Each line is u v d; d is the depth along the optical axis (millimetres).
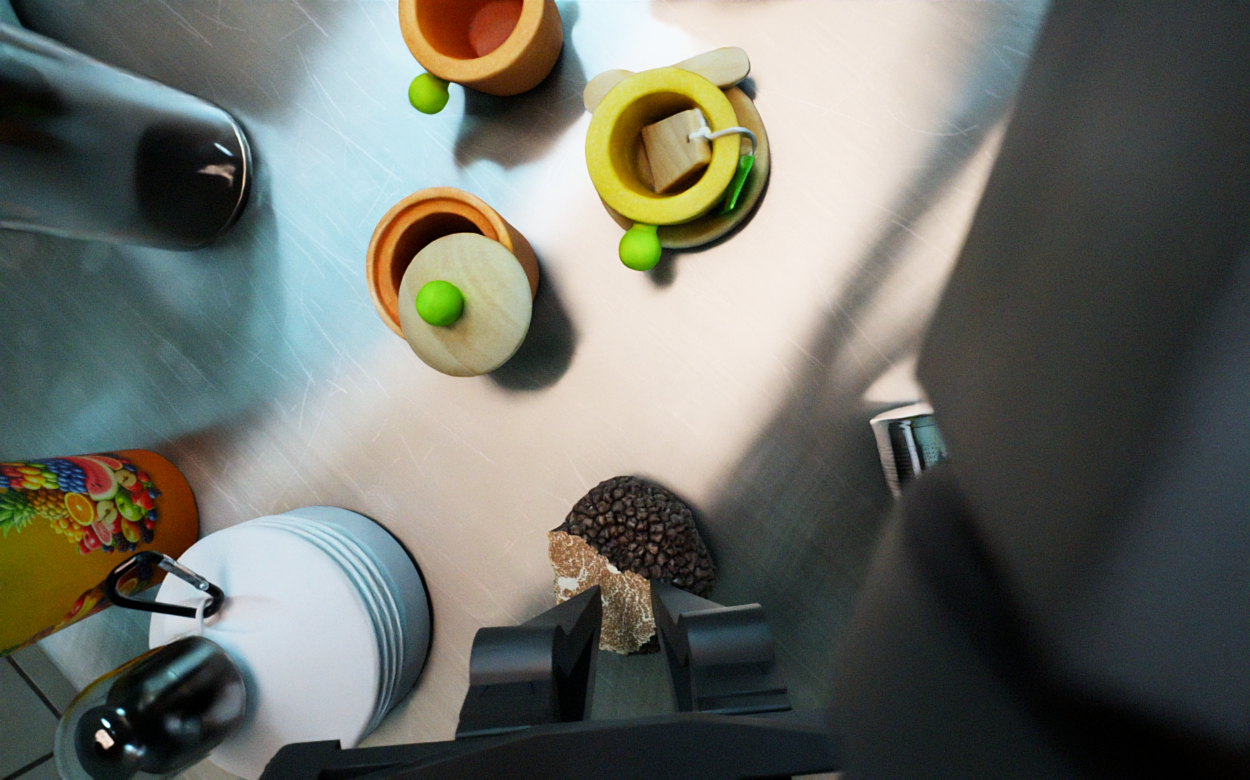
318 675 277
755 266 297
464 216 279
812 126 290
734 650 180
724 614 186
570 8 309
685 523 274
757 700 165
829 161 289
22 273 377
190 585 288
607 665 316
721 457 303
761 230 296
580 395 315
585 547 267
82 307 369
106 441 369
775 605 300
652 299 306
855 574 293
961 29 277
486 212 272
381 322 334
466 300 259
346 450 340
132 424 365
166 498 343
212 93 349
